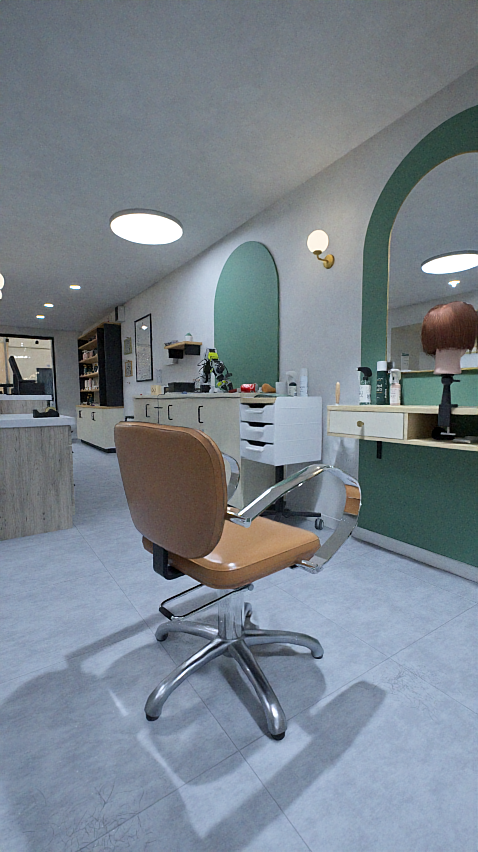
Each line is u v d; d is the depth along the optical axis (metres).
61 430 2.514
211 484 0.850
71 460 2.563
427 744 0.966
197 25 1.498
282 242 2.798
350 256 2.302
